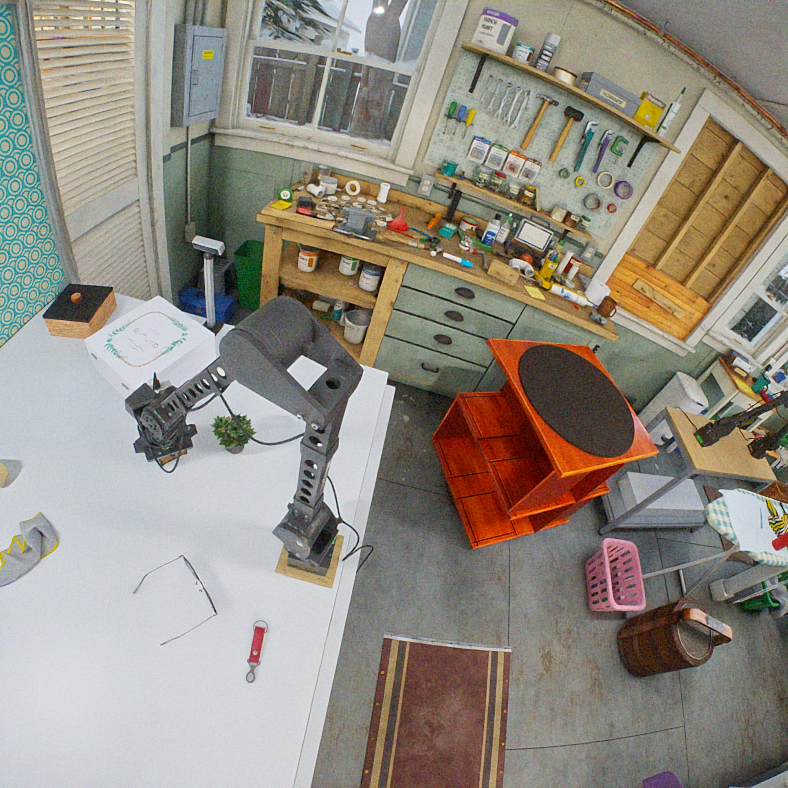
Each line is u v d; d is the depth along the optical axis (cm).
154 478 77.0
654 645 135.9
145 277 168.7
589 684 141.5
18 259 78.7
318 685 60.5
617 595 171.9
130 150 117.8
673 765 114.8
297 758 49.9
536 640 153.0
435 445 202.1
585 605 170.2
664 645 130.8
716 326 218.8
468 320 189.5
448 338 198.8
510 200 182.3
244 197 208.7
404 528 176.4
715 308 209.1
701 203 166.3
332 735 109.1
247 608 66.3
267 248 172.4
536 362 152.2
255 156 189.0
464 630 150.0
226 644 60.4
